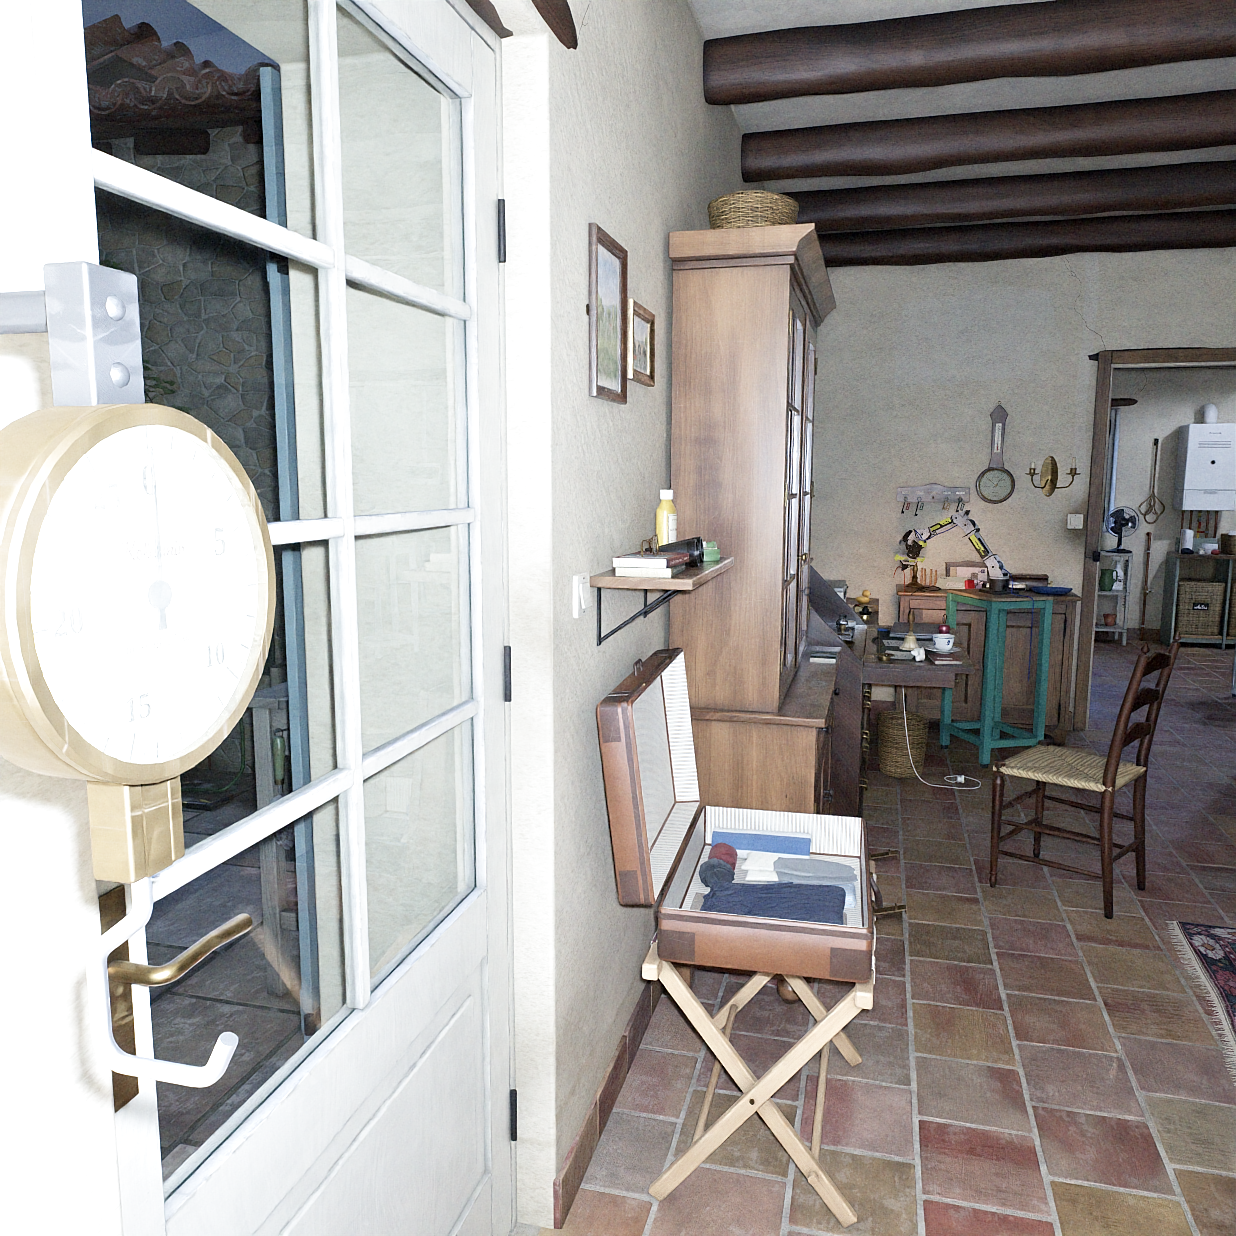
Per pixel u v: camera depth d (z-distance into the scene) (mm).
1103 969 2946
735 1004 2533
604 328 1992
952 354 5635
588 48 1837
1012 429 5607
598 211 1940
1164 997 2788
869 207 4388
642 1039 2575
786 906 1999
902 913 3324
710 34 2888
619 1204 1991
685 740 2477
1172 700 6496
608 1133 2206
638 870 1898
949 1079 2407
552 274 1690
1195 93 3319
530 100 1640
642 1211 1972
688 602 2653
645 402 2382
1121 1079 2408
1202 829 4118
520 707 1793
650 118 2321
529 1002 1871
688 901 2168
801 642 3356
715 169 3192
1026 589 5538
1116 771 3225
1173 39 2615
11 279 649
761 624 2610
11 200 647
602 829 2148
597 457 1999
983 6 2713
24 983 681
